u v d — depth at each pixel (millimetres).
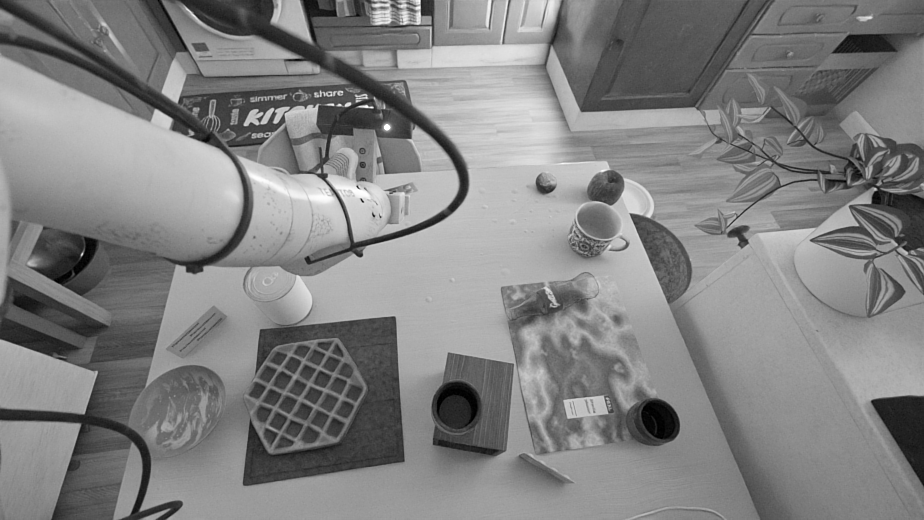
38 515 1056
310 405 622
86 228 179
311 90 2119
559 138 2069
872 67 2025
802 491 587
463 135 2034
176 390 620
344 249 330
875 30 1782
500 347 713
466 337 719
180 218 194
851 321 553
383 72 2247
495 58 2303
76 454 1224
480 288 770
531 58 2336
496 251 815
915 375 519
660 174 1985
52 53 176
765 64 1832
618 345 726
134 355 1383
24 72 146
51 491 1098
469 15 2043
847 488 523
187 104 2006
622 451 639
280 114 2018
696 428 665
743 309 664
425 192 881
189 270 219
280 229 245
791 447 598
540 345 717
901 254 422
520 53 2298
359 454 610
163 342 679
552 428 647
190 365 611
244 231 217
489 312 746
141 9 1745
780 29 1684
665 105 1997
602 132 2113
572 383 686
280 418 615
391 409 645
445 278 776
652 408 654
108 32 1489
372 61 2240
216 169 206
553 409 662
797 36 1727
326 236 304
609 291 781
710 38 1703
